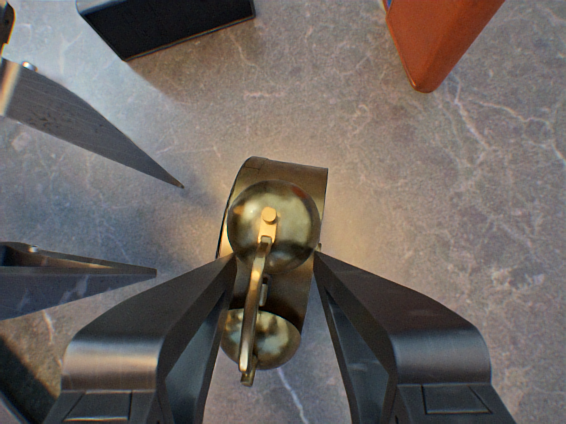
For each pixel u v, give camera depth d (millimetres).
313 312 286
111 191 317
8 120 336
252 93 317
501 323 271
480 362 68
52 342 303
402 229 288
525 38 300
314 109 309
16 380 301
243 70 321
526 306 271
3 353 306
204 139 315
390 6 295
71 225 316
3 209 324
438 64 259
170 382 100
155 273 167
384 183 295
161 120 321
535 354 266
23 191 325
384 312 80
